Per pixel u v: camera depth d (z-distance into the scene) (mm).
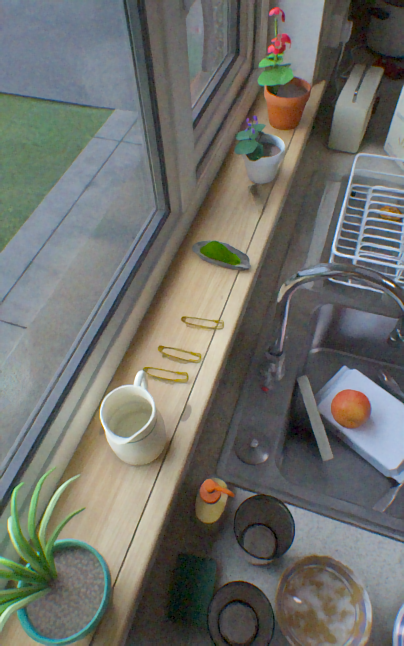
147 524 661
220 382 975
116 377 802
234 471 863
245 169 1116
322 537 793
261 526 796
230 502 834
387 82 1625
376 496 987
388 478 1008
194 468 873
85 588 556
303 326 1044
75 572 566
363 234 1177
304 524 806
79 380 728
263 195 1058
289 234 1218
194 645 714
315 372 1167
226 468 867
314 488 1004
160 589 760
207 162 1029
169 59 704
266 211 1027
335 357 1189
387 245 1182
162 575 772
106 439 738
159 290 911
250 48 1198
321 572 746
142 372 690
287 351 1008
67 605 547
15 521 490
